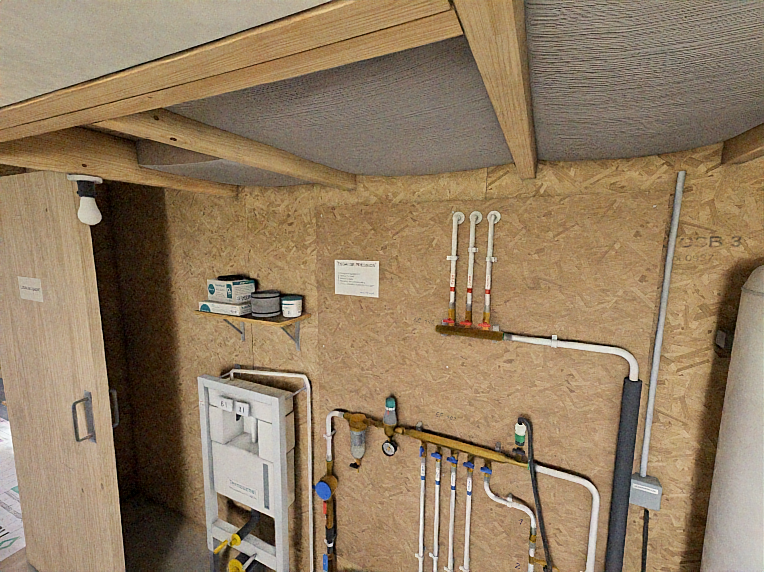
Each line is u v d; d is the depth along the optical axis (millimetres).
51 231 1356
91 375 1363
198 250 1841
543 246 1103
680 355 1004
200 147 763
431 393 1339
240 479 1613
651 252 987
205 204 1773
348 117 656
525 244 1125
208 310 1577
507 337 1130
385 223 1331
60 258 1353
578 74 500
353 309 1445
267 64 394
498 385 1222
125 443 2313
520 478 1231
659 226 972
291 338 1575
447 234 1231
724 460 778
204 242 1813
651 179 980
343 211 1405
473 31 329
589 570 1118
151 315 2097
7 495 2412
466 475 1319
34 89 480
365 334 1435
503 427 1234
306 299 1569
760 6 344
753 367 702
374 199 1357
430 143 829
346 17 307
